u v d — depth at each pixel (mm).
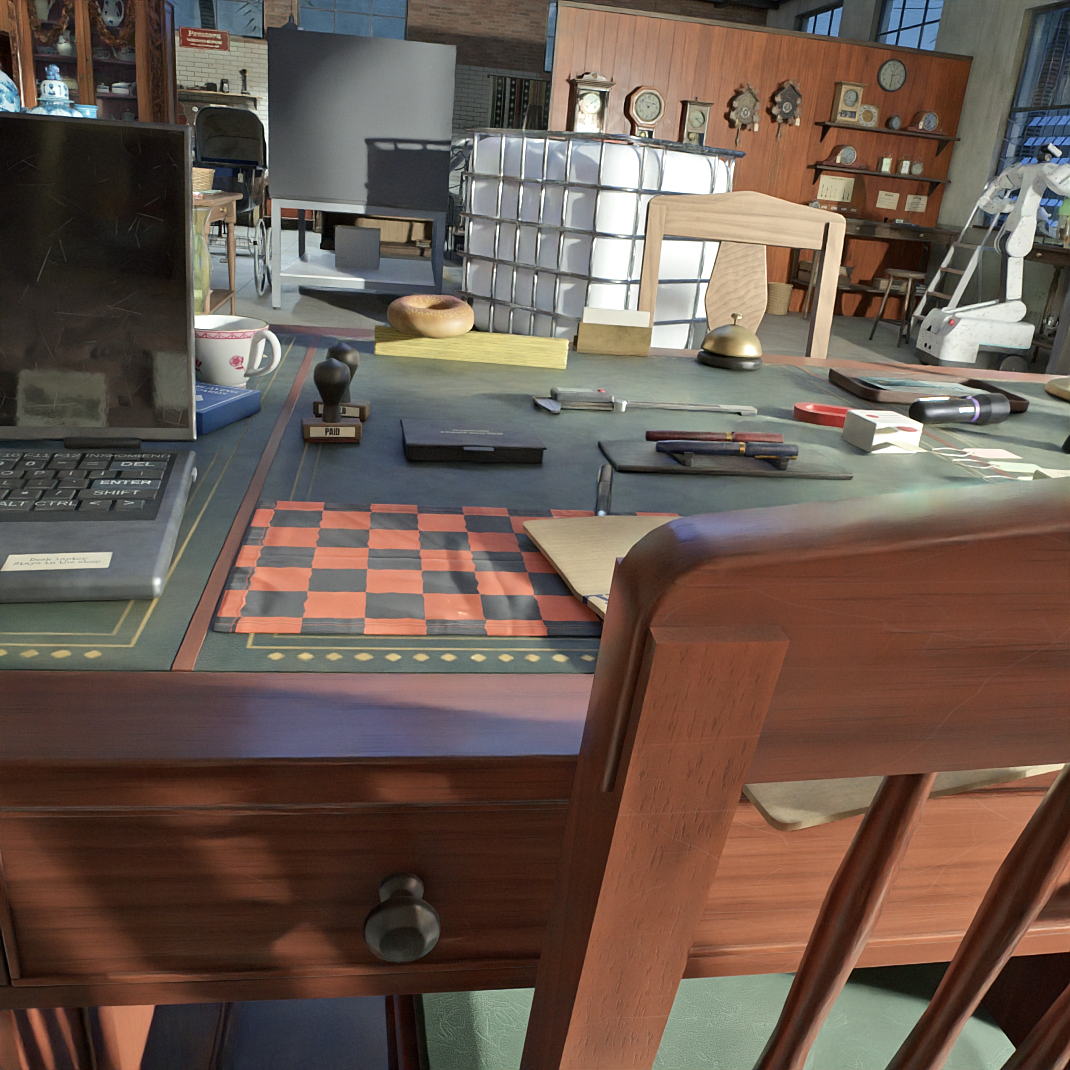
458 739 386
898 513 221
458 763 374
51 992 426
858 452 885
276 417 820
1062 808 292
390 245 10284
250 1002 1149
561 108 7599
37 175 615
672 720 218
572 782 385
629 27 7437
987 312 5955
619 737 227
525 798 385
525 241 4797
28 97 6068
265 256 6759
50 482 571
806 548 209
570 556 556
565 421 895
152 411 651
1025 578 223
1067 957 858
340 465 710
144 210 635
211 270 7713
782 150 7978
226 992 441
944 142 8054
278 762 362
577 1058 288
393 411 874
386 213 5947
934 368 1397
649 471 760
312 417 830
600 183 4352
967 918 496
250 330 862
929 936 494
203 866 411
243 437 756
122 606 468
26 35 5931
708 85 7692
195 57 11598
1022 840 308
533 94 12321
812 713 234
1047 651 238
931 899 486
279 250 5952
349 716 394
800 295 8495
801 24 11521
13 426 629
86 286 631
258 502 621
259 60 11717
